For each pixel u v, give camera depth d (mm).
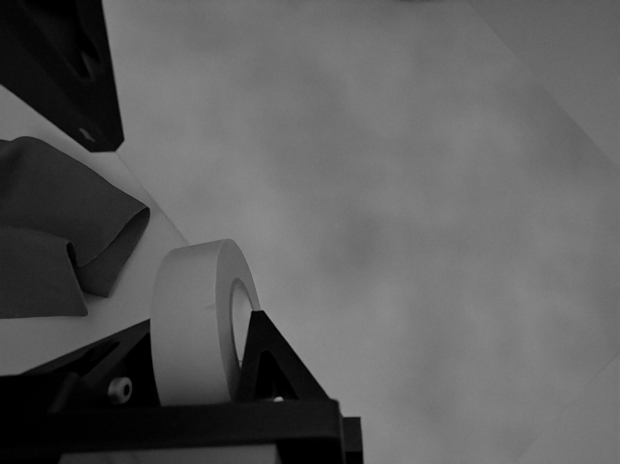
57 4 89
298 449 77
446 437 321
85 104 95
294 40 366
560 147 373
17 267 297
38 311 306
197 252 137
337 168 349
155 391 125
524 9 397
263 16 367
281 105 354
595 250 360
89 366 113
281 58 361
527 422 329
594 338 346
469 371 331
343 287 333
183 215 330
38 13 96
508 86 379
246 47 360
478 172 361
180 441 76
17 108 333
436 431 321
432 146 361
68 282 293
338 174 349
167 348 116
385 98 365
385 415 319
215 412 79
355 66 367
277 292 327
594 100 387
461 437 322
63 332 309
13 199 319
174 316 119
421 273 341
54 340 307
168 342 116
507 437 325
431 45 378
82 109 94
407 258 342
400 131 361
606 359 344
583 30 399
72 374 89
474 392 329
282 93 356
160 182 333
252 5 367
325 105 358
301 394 108
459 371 330
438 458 318
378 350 327
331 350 323
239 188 338
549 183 366
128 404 109
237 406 80
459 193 356
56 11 91
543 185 365
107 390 100
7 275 301
